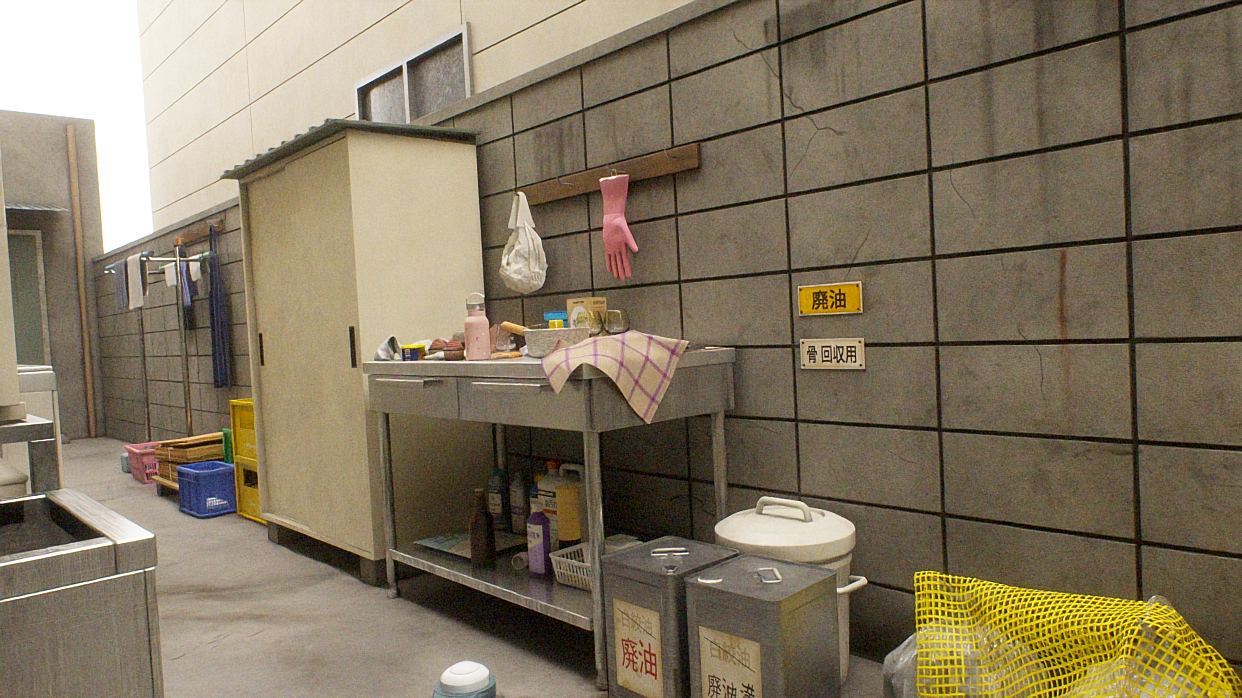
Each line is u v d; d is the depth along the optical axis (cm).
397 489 293.7
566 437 292.3
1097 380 166.4
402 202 296.2
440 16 436.0
